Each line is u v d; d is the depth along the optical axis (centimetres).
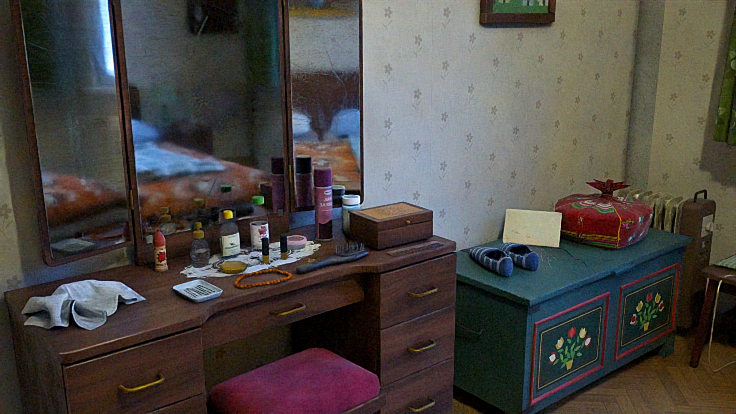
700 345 279.4
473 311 242.1
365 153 234.9
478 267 249.0
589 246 271.0
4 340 174.0
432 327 204.7
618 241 265.5
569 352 243.7
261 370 185.3
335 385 177.8
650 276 268.2
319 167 203.7
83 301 163.0
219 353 214.2
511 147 281.8
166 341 151.6
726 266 275.2
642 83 324.1
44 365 151.2
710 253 312.9
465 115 261.5
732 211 302.4
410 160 248.4
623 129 330.5
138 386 149.5
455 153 262.1
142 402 150.8
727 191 302.7
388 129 239.2
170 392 154.6
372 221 196.3
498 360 236.8
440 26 244.9
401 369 199.9
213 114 190.8
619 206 271.7
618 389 266.4
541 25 278.7
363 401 180.8
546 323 231.4
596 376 258.6
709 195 308.9
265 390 174.6
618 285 255.8
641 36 320.7
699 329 279.1
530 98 283.3
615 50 313.9
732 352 295.0
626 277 258.3
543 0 273.1
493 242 276.5
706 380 272.5
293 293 178.1
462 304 245.6
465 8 250.8
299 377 180.8
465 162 266.5
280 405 168.6
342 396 175.9
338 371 184.0
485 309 237.5
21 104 166.1
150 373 150.6
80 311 155.6
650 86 321.4
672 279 281.3
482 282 235.1
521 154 286.6
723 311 312.8
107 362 144.0
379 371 195.2
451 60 251.5
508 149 280.8
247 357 221.0
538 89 285.3
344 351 206.5
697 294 300.7
